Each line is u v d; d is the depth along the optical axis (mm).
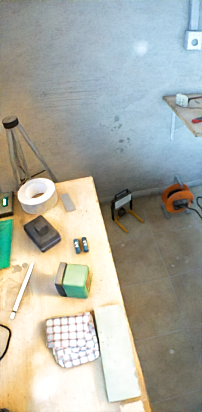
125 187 1922
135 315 1418
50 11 1001
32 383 528
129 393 491
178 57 1277
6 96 1259
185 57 1282
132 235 1790
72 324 603
